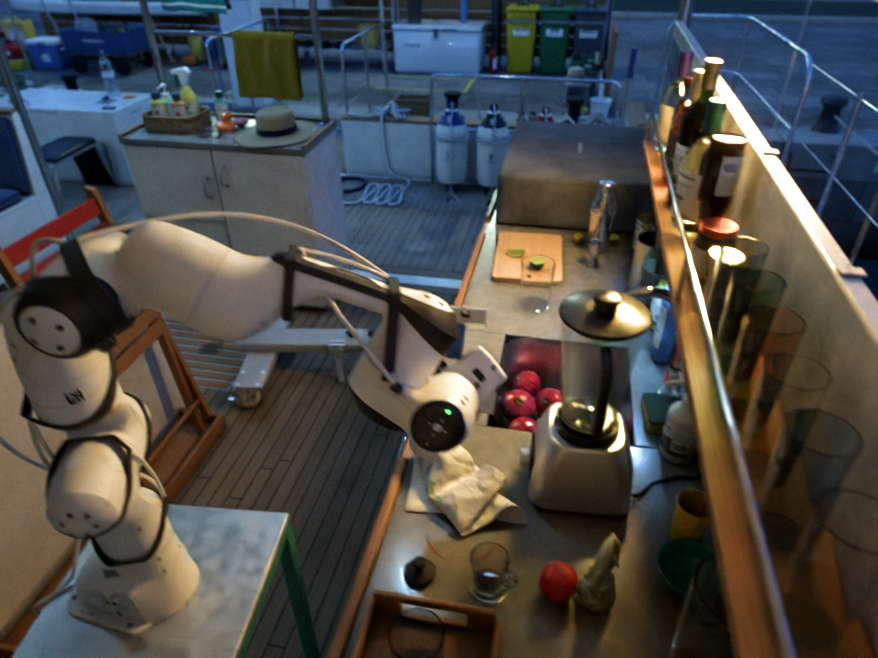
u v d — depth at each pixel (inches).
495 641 35.00
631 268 68.40
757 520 22.75
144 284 28.93
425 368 32.30
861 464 24.66
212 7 115.31
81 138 179.46
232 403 108.67
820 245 31.30
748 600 23.98
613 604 38.29
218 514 51.35
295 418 105.44
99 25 318.35
